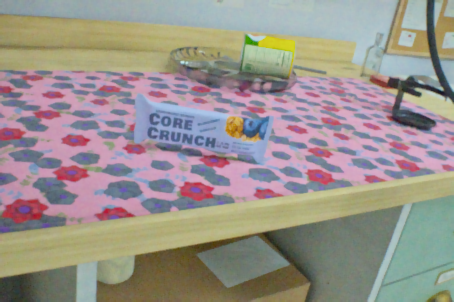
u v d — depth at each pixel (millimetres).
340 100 885
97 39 938
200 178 481
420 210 673
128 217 392
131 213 398
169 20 1039
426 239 722
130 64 872
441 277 812
